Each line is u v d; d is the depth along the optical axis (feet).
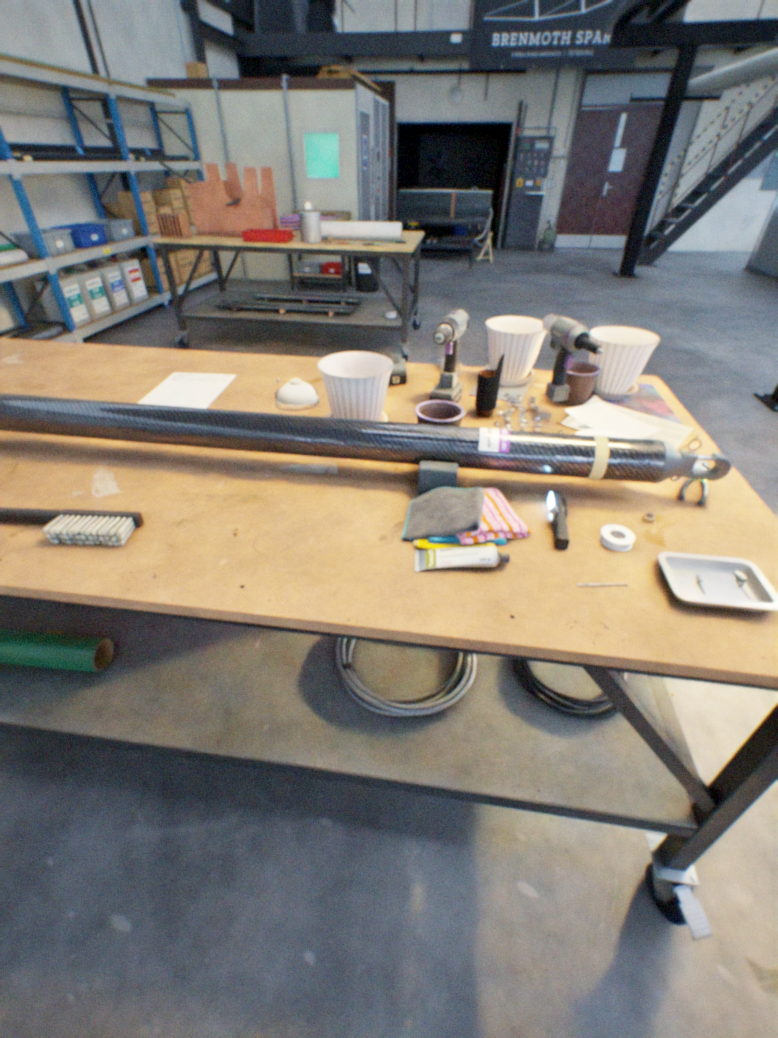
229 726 3.915
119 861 4.250
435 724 3.942
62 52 16.304
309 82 19.477
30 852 4.307
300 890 4.087
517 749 3.783
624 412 4.551
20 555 2.884
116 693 4.151
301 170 21.271
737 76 17.302
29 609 4.910
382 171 26.668
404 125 32.949
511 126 30.696
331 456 3.478
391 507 3.312
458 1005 3.555
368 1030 3.453
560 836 4.426
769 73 16.508
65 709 4.031
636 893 4.098
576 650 2.357
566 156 30.737
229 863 4.238
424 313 19.354
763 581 2.641
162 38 21.190
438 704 3.982
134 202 17.747
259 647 4.546
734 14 26.162
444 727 3.922
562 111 29.250
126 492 3.432
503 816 4.553
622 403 4.755
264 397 4.815
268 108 20.192
